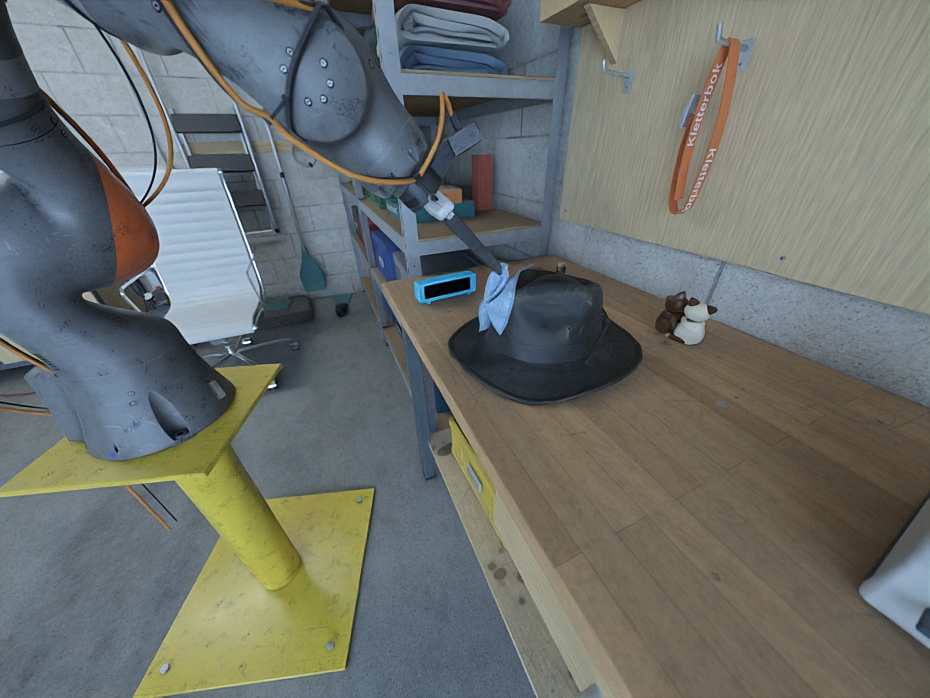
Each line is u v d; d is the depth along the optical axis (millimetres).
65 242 441
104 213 462
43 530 1179
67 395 560
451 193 1126
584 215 922
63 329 469
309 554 1075
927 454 375
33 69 1783
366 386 1856
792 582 270
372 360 2085
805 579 272
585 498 339
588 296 495
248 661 852
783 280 561
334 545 1098
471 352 549
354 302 2895
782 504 328
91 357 499
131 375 537
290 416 1659
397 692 805
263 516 869
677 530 309
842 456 376
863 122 430
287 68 275
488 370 501
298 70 278
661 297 782
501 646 874
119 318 530
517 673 829
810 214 497
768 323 595
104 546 1125
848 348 507
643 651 236
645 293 799
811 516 317
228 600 969
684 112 580
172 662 854
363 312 2710
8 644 903
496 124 1257
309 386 1869
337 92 295
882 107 413
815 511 321
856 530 305
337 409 1696
